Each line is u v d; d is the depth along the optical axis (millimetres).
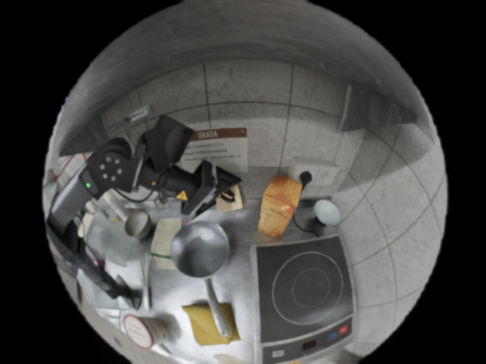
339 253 296
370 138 245
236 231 463
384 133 176
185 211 230
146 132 111
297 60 125
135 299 221
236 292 314
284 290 248
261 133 310
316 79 183
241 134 308
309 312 194
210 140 317
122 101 170
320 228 456
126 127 193
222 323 176
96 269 115
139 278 295
